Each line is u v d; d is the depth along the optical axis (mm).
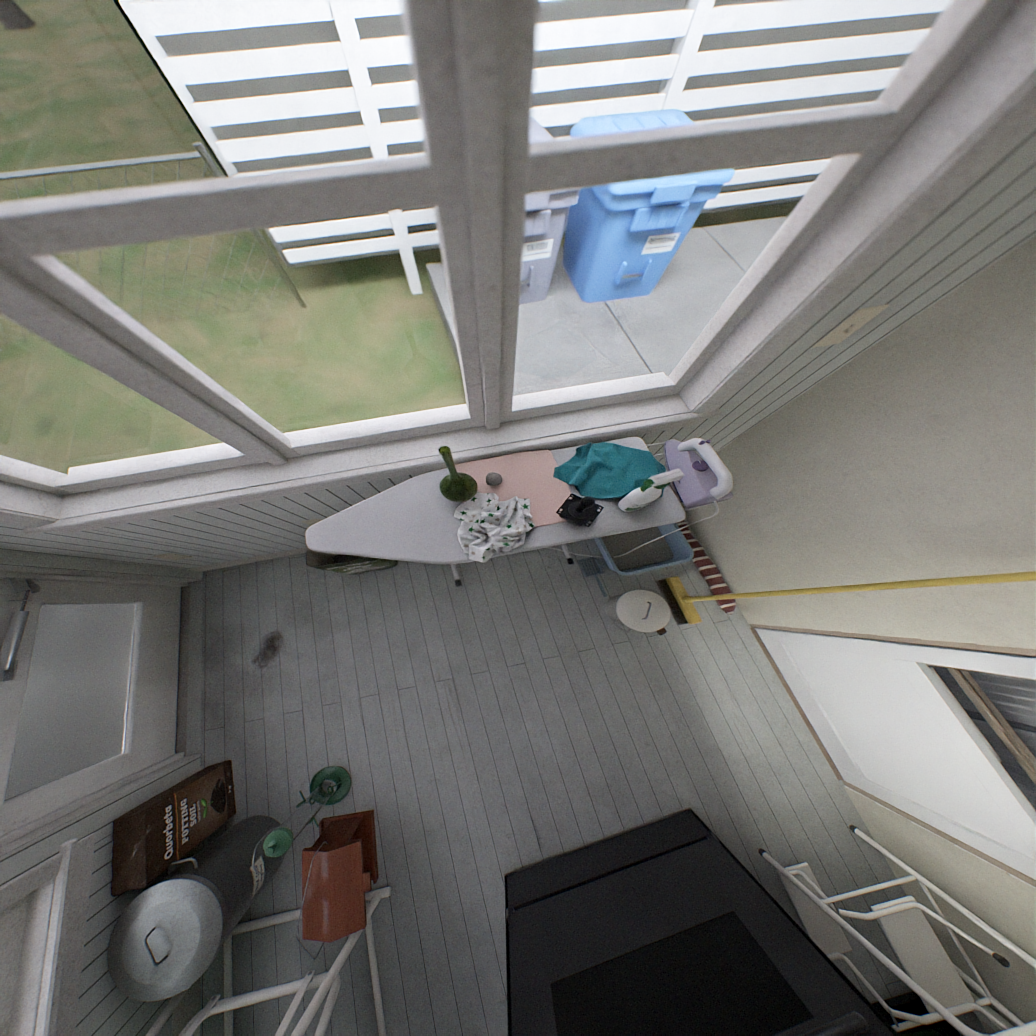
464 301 591
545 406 980
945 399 763
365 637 1602
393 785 1382
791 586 1309
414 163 407
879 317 744
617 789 1369
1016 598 750
